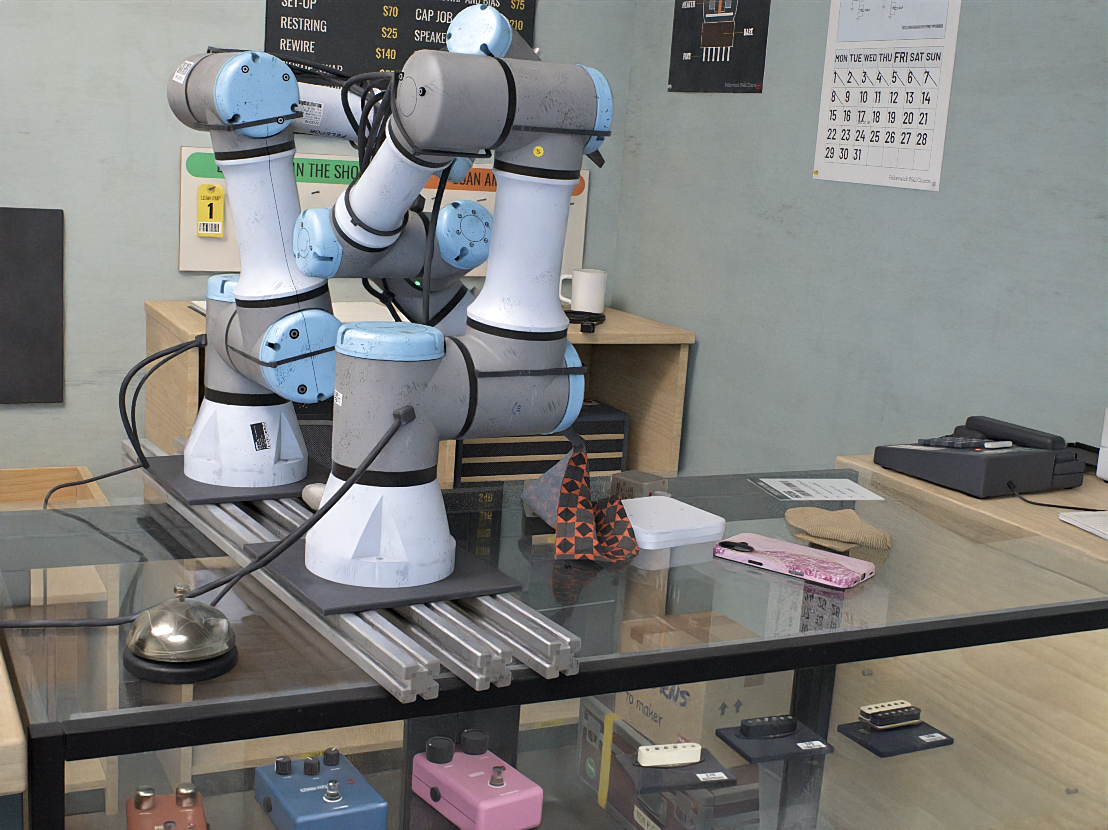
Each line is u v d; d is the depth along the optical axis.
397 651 1.032
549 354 1.209
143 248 2.946
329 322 1.317
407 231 1.289
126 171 2.898
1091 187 2.113
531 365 1.202
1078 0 2.124
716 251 3.039
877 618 1.883
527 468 3.109
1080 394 2.143
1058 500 1.784
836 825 1.973
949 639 1.293
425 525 1.168
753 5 2.886
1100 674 1.543
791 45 2.778
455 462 3.033
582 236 3.378
